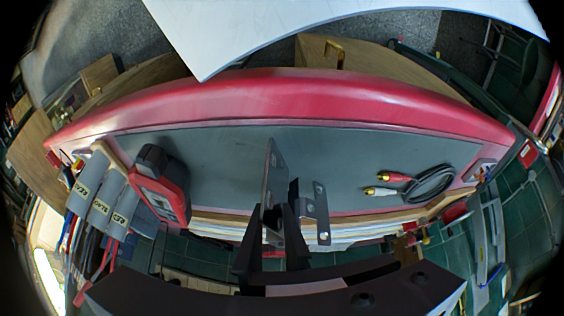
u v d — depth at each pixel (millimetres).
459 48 516
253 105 111
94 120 106
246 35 52
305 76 103
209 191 204
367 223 262
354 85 101
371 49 423
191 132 126
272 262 515
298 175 169
